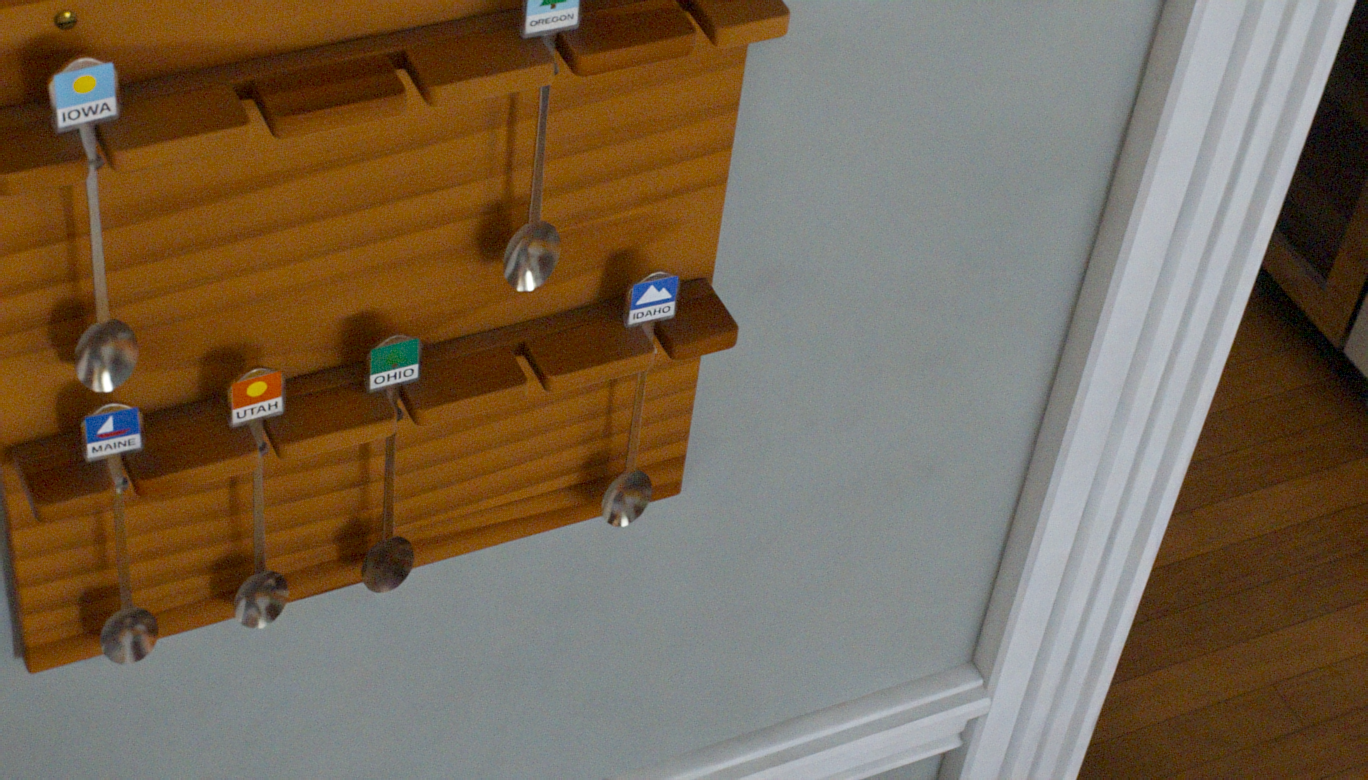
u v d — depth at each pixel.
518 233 0.867
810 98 0.923
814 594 1.154
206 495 0.913
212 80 0.774
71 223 0.798
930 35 0.927
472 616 1.052
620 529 1.055
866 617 1.187
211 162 0.805
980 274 1.041
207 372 0.870
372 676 1.051
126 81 0.768
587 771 1.175
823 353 1.032
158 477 0.850
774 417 1.048
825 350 1.031
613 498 0.999
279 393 0.868
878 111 0.944
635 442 0.974
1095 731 2.417
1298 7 0.989
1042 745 1.331
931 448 1.113
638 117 0.875
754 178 0.940
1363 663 2.513
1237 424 2.739
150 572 0.929
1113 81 0.992
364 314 0.884
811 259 0.987
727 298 0.981
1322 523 2.645
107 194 0.796
